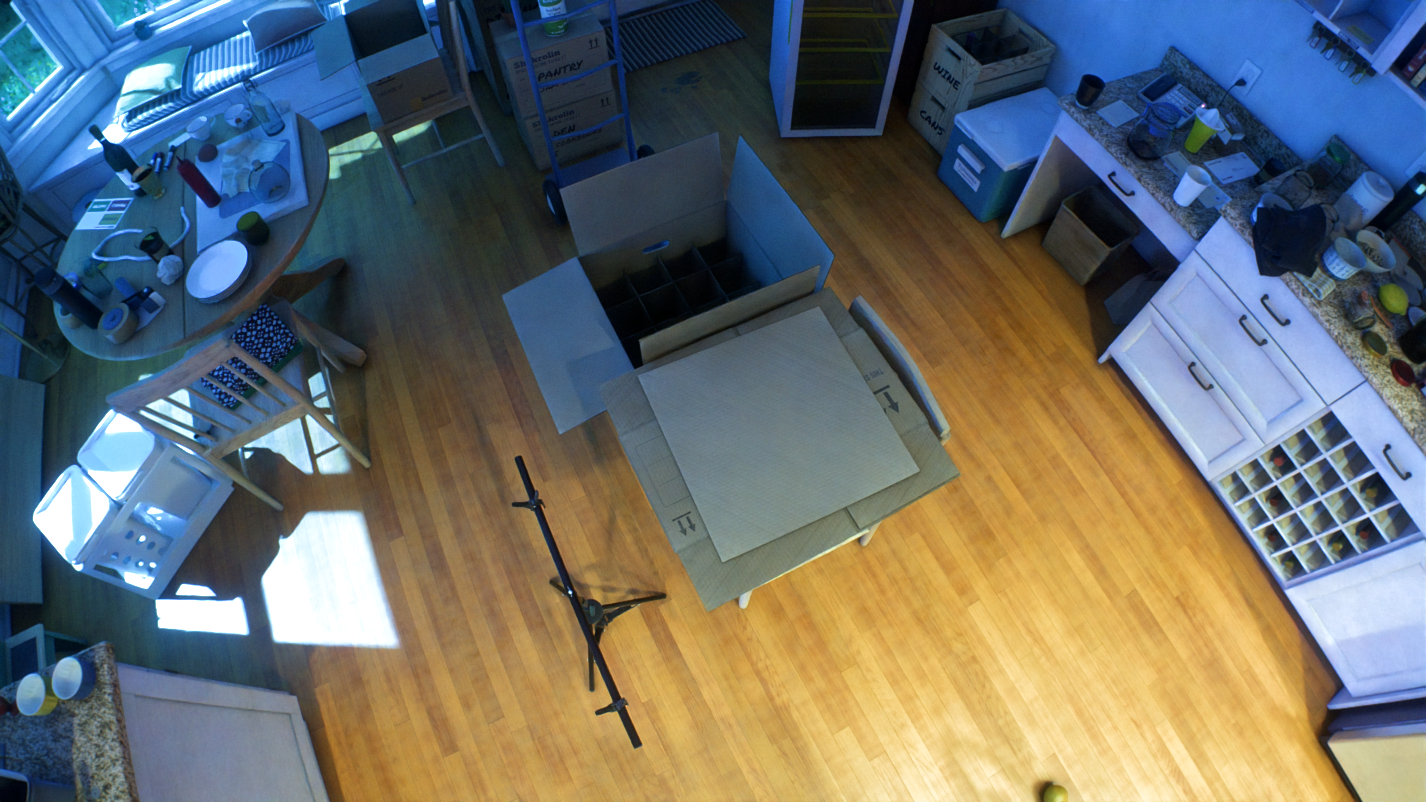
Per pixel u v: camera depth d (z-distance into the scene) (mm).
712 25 3462
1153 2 2127
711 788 1794
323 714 1852
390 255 2706
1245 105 1985
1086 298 2619
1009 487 2234
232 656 1918
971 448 2303
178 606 1985
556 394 1621
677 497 1316
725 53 3345
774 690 1930
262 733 1536
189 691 1323
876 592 2070
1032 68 2660
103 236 1815
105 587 1997
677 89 3195
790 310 1525
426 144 3032
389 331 2524
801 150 2990
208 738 1315
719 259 2113
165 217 1843
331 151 3034
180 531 2041
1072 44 2571
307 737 1727
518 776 1797
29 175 2401
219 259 1710
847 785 1795
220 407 1675
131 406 1450
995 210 2744
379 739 1827
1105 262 2524
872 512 1303
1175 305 2001
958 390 2412
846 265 2676
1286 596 2014
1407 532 1477
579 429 2333
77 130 2576
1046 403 2388
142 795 1019
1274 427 1783
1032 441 2315
